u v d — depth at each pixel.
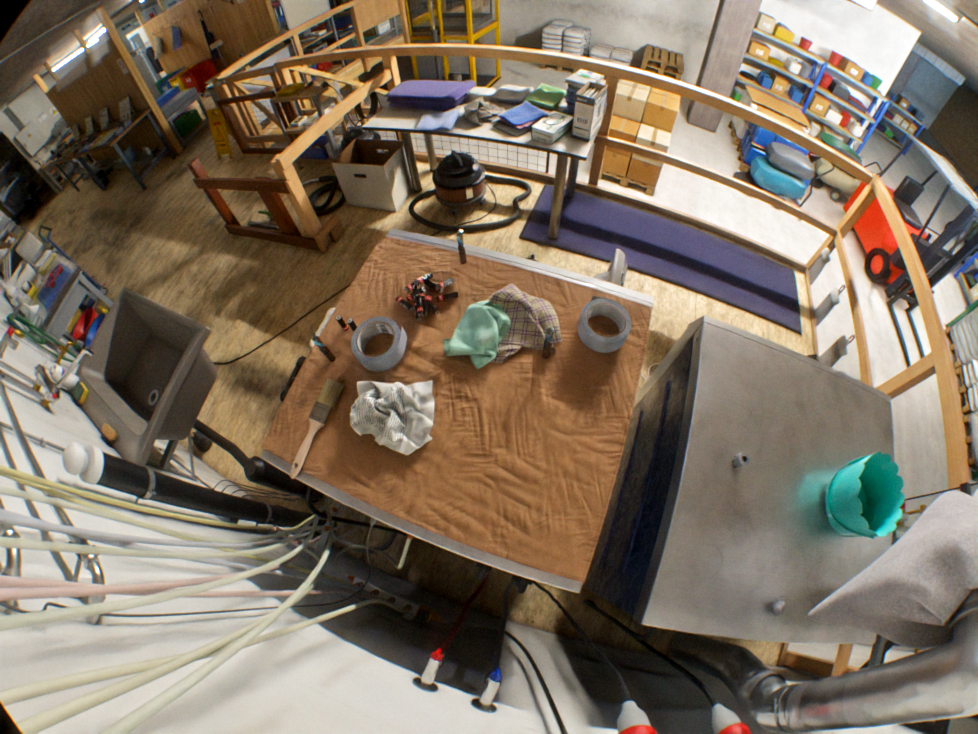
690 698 0.768
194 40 3.533
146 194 2.951
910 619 0.250
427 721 0.429
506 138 1.669
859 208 1.607
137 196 2.975
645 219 2.372
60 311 1.226
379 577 1.349
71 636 0.160
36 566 0.189
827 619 0.439
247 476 1.167
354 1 3.081
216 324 2.068
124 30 3.375
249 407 1.828
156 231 2.583
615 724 0.563
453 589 1.481
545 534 0.652
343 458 0.709
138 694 0.169
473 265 0.904
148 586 0.257
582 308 0.850
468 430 0.735
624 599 0.726
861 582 0.380
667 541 0.639
